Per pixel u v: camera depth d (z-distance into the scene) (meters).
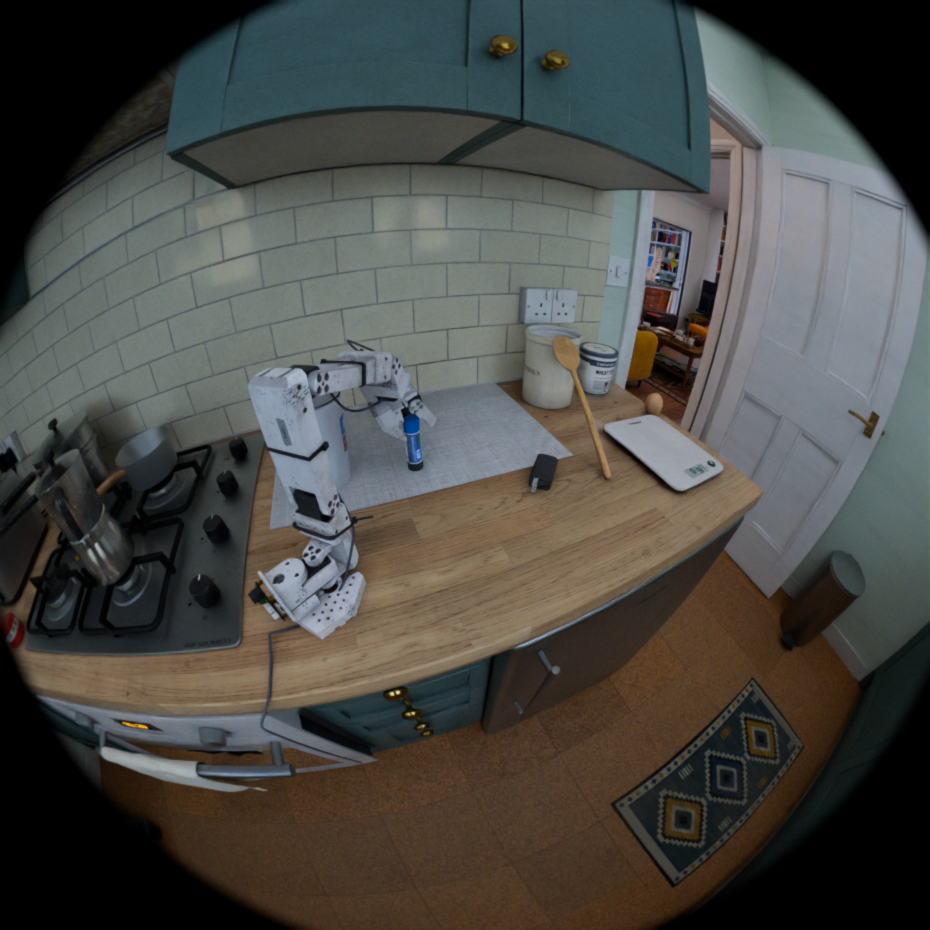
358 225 0.518
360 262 0.563
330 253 0.529
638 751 0.775
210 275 0.443
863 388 0.651
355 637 0.319
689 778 0.635
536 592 0.375
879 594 0.642
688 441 0.616
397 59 0.176
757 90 0.396
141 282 0.366
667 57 0.200
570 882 0.395
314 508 0.299
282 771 0.285
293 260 0.506
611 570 0.397
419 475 0.543
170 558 0.339
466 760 0.800
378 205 0.508
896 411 0.568
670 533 0.443
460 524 0.461
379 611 0.348
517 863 0.483
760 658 0.957
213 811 0.427
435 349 0.737
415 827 0.590
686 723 0.822
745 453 1.295
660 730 0.823
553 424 0.684
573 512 0.482
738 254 1.048
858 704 0.511
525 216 0.621
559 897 0.347
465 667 0.448
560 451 0.604
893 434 0.599
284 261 0.499
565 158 0.414
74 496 0.196
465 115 0.259
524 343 0.815
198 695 0.222
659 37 0.166
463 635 0.330
